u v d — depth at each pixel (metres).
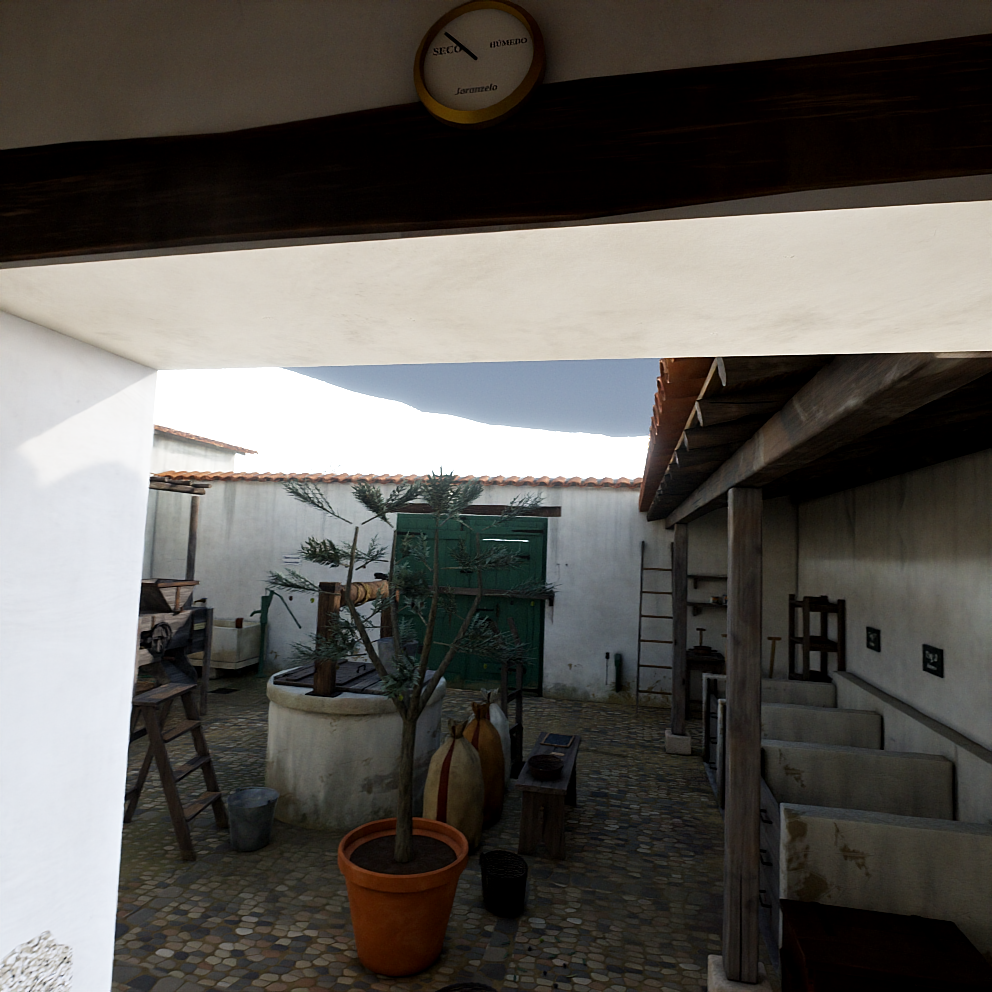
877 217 0.525
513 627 5.525
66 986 0.947
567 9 0.584
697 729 6.607
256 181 0.631
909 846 2.544
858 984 2.110
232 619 8.787
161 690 3.867
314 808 3.995
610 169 0.557
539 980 2.660
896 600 4.567
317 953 2.778
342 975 2.642
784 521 7.385
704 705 5.606
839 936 2.271
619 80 0.562
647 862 3.722
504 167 0.577
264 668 8.619
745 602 2.571
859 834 2.585
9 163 0.706
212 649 8.015
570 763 4.071
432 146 0.593
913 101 0.508
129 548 1.060
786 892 2.634
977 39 0.502
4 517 0.844
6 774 0.852
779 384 1.755
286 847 3.726
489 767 4.139
